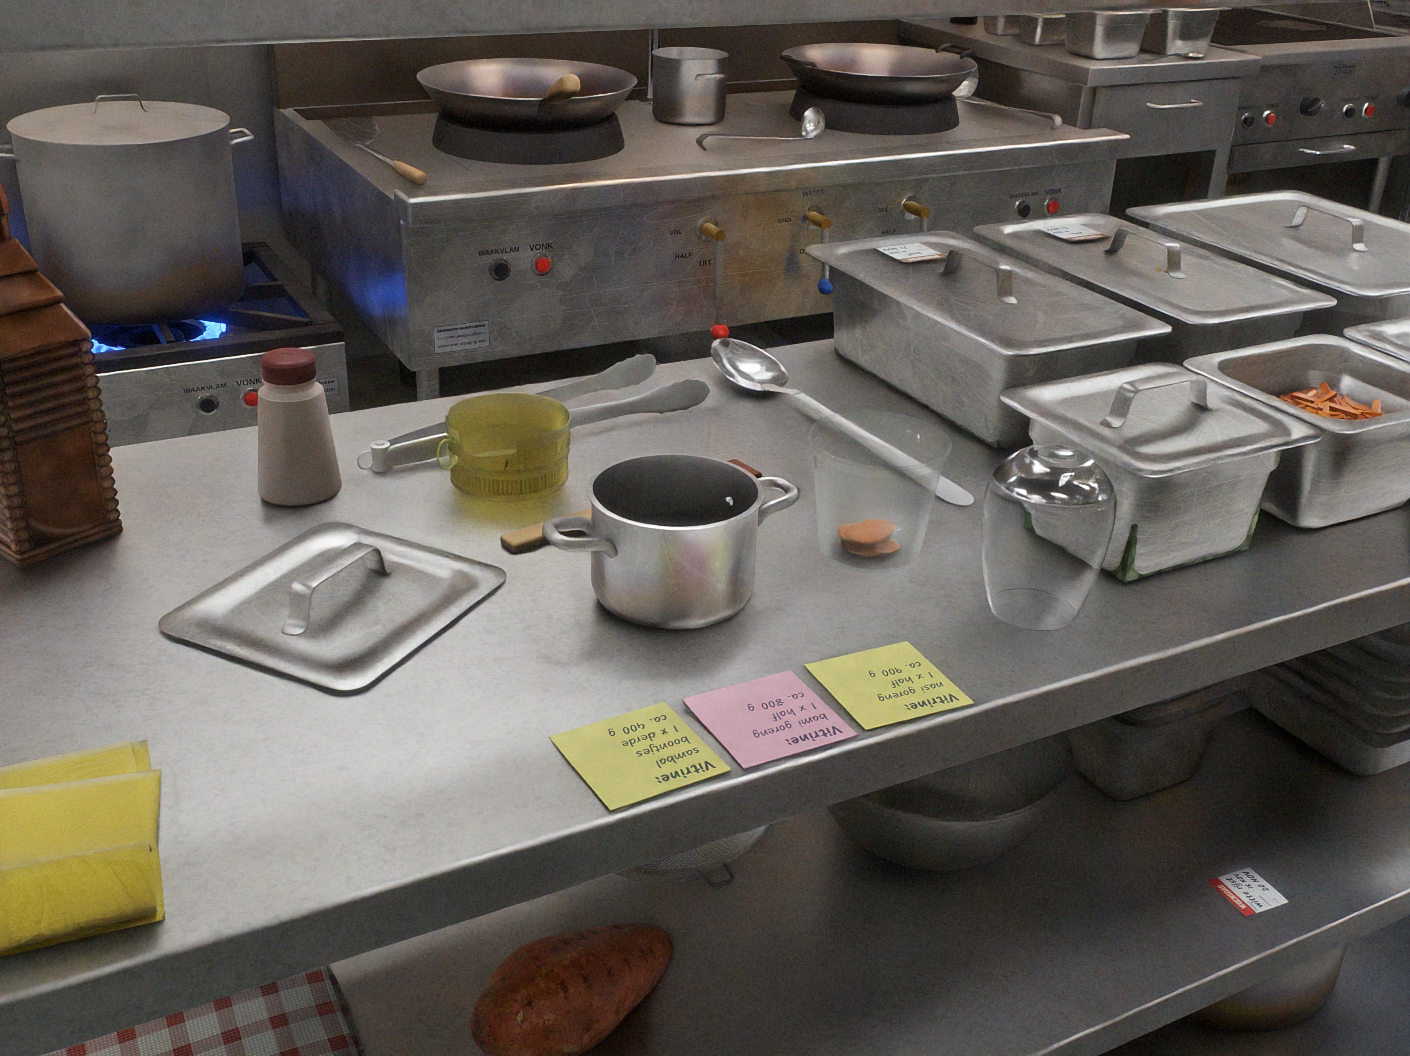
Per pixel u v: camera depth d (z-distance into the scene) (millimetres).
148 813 753
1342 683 1439
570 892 1280
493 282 2434
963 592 1009
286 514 1075
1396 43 3526
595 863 782
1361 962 1695
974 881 1313
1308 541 1101
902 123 2925
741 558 941
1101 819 1400
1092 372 1215
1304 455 1083
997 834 1252
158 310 2569
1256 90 3365
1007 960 1226
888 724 860
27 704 847
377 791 787
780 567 1031
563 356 3303
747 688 888
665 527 904
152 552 1015
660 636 942
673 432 1239
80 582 975
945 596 1003
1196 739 1417
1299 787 1459
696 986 1185
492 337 2475
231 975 698
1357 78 3507
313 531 1043
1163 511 1000
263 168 3094
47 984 655
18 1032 655
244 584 972
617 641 934
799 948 1229
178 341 2748
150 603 954
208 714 845
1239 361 1171
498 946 1217
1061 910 1283
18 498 969
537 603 973
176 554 1014
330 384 2650
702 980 1191
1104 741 1399
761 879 1305
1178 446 1001
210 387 2547
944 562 1048
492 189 2348
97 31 509
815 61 3159
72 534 1012
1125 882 1320
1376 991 1654
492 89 2832
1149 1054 1558
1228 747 1516
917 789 1427
